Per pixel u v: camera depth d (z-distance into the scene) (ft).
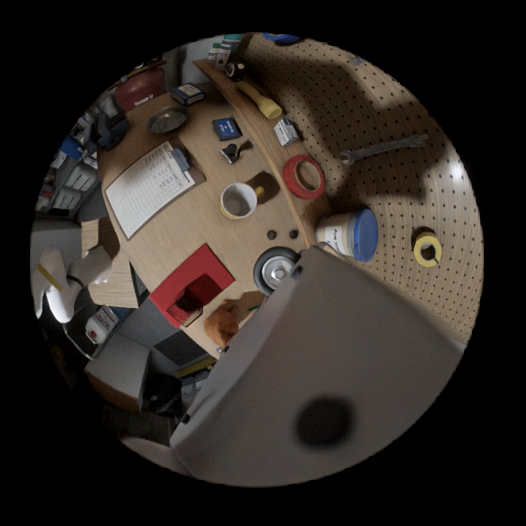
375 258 0.896
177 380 4.313
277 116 0.705
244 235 1.415
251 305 1.601
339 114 0.431
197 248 1.273
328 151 0.740
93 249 1.113
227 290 1.462
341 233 0.782
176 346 4.175
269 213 1.463
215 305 1.444
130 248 1.005
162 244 1.137
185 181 1.083
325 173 0.913
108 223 1.207
